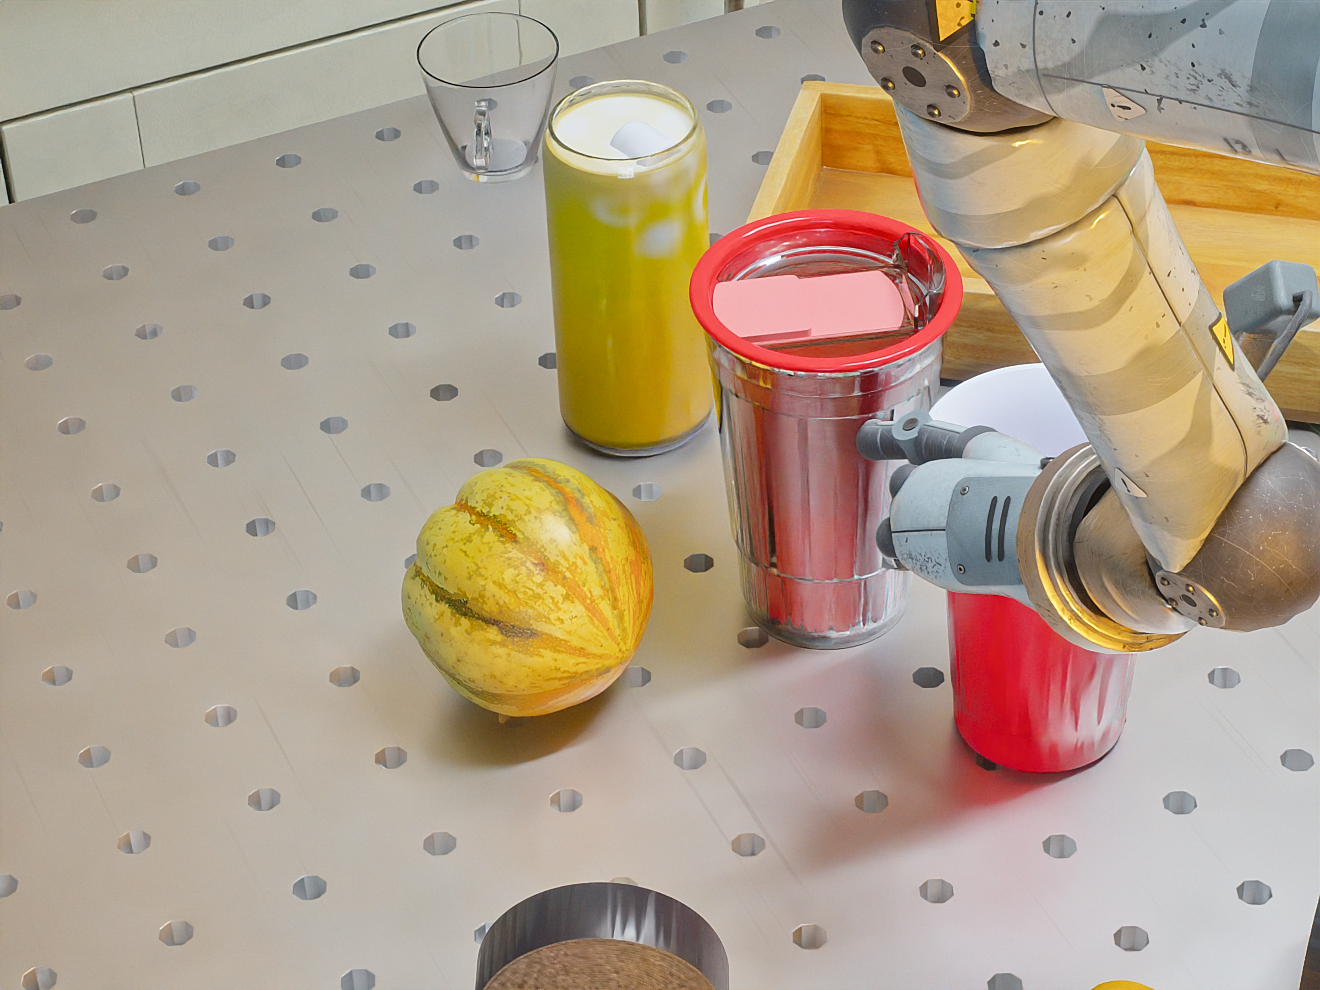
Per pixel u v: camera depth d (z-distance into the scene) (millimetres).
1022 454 1044
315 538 1341
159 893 1188
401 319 1457
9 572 1331
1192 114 728
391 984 1150
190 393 1428
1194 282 862
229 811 1219
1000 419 1195
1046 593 978
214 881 1192
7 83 1658
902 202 1496
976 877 1180
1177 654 1269
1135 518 907
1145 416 870
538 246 1497
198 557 1334
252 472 1376
